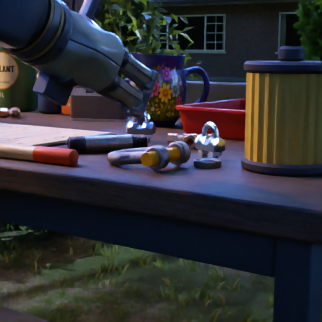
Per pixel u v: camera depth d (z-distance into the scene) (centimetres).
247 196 61.4
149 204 66.1
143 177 70.2
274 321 62.3
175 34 346.8
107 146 86.5
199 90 129.0
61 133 101.8
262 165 72.1
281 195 61.9
